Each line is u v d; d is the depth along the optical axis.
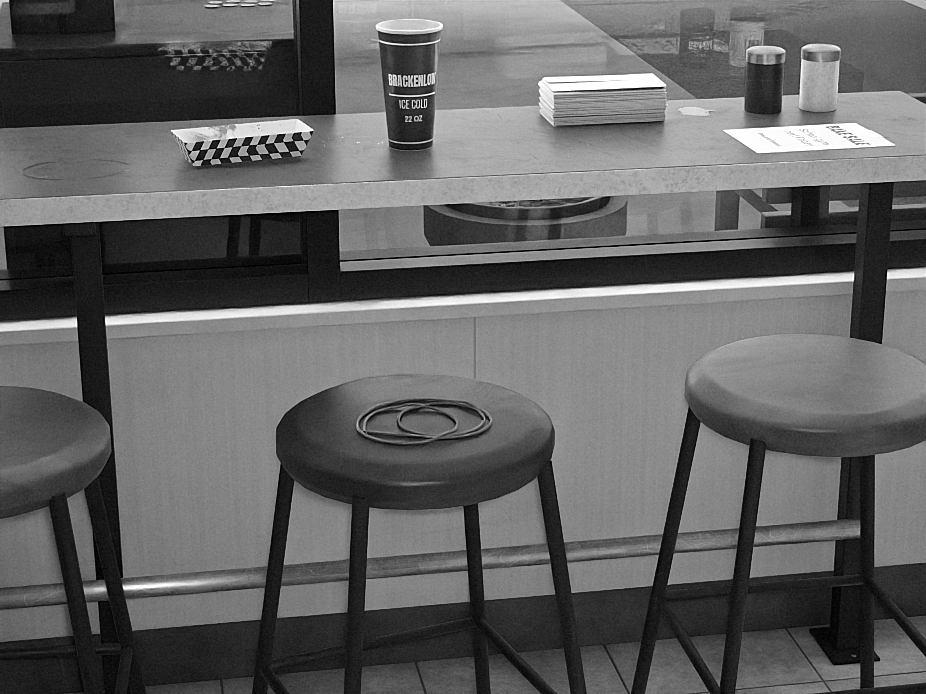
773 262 3.037
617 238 3.078
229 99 2.956
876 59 7.941
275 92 2.965
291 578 2.885
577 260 2.976
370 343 2.939
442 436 2.305
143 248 3.010
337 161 2.536
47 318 2.849
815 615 3.243
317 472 2.264
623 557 2.982
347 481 2.242
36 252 2.981
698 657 2.600
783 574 3.208
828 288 3.014
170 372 2.896
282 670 3.095
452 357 2.971
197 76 2.935
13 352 2.842
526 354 2.991
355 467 2.247
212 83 2.943
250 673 3.087
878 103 2.865
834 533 3.029
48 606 2.988
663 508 3.125
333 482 2.254
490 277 2.959
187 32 2.994
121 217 2.394
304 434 2.324
